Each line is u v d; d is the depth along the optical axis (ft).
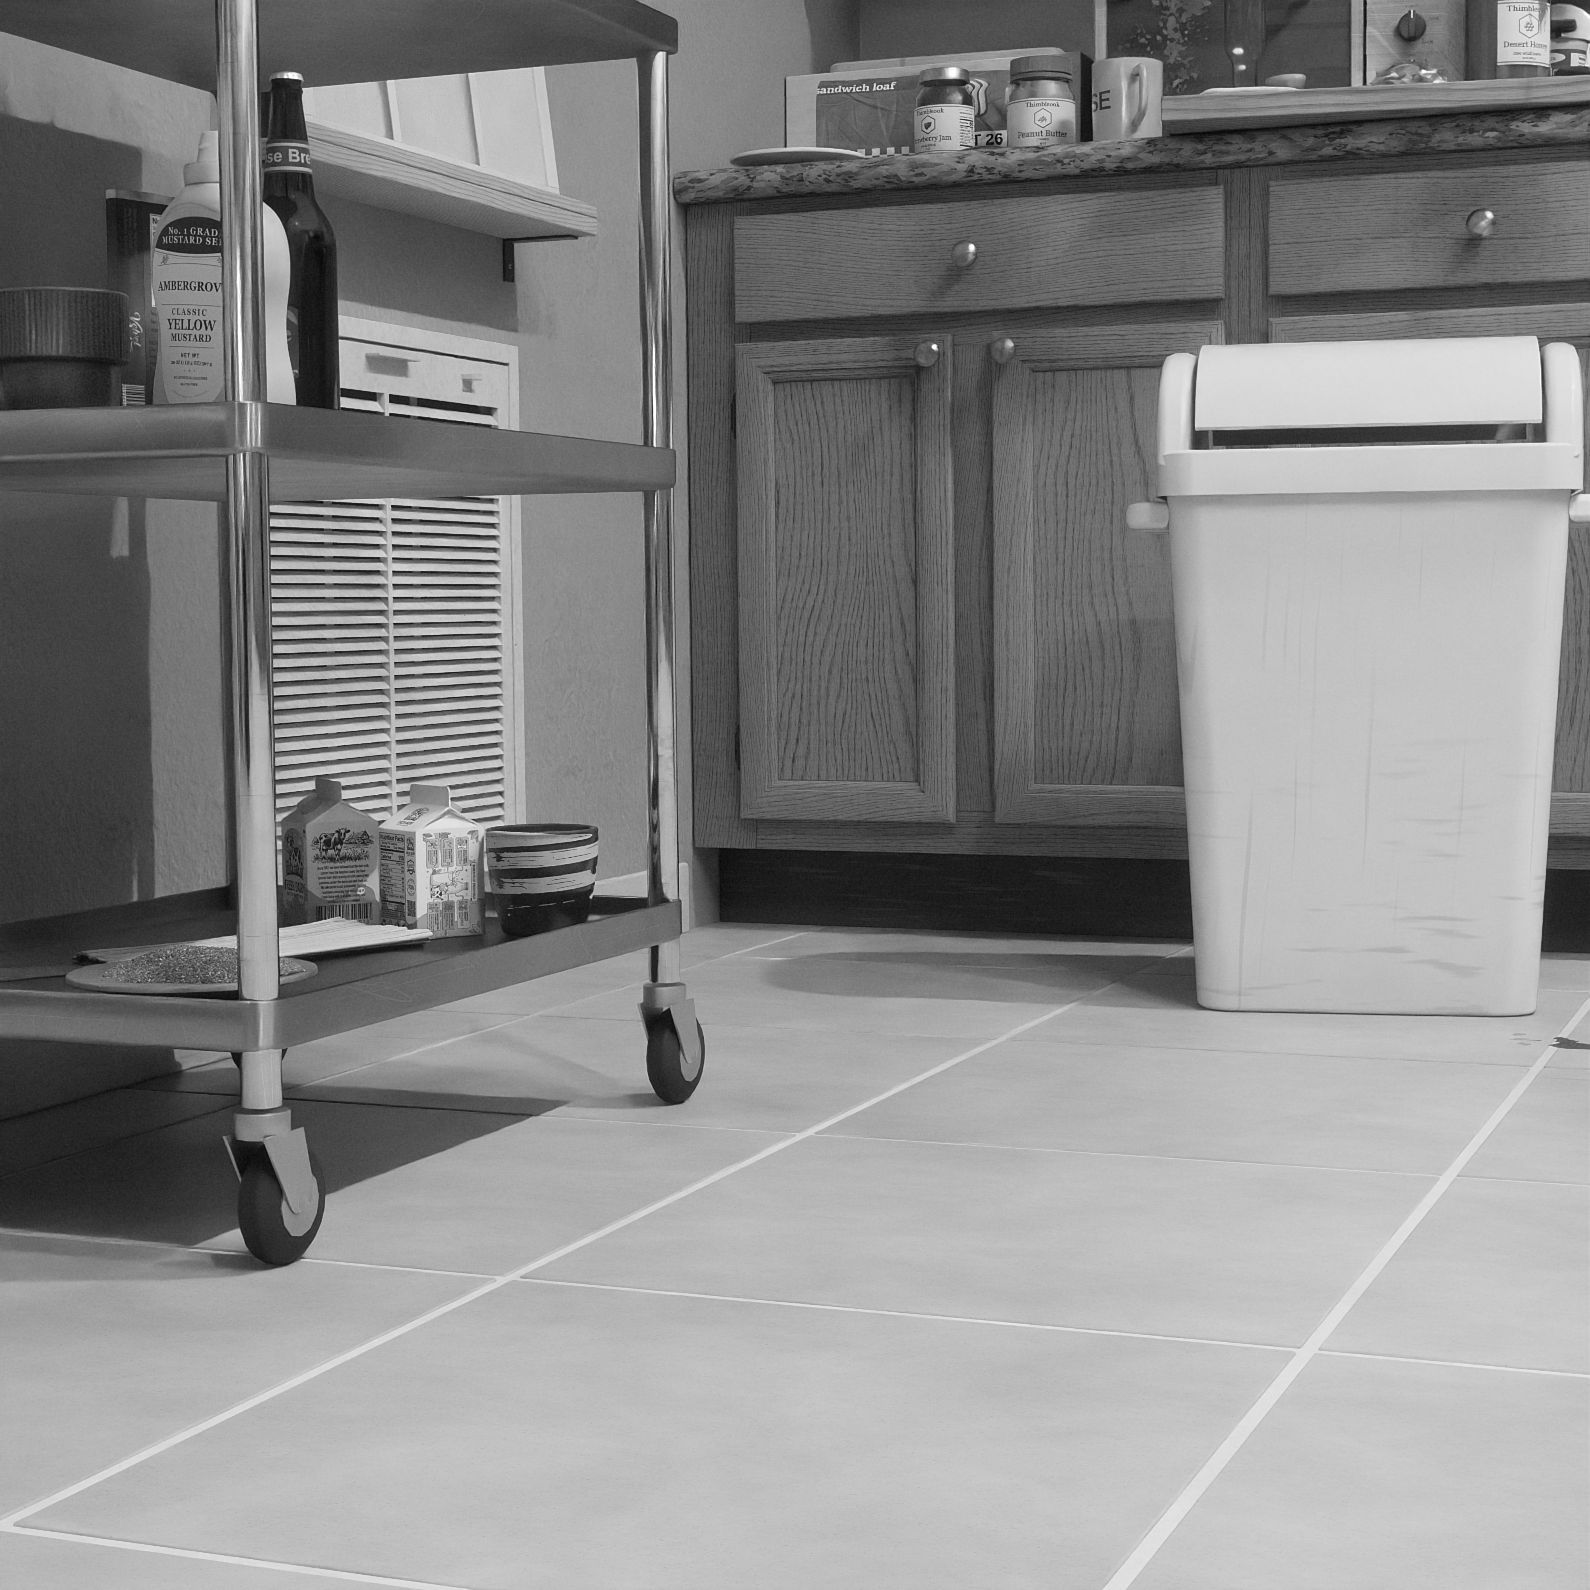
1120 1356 4.808
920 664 10.729
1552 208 9.743
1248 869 8.735
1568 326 9.748
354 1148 6.730
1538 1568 3.739
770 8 11.837
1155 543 10.378
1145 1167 6.408
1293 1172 6.336
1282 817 8.694
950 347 10.603
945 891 11.079
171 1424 4.464
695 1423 4.440
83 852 7.489
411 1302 5.232
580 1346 4.909
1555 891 10.198
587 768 10.315
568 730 10.166
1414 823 8.613
